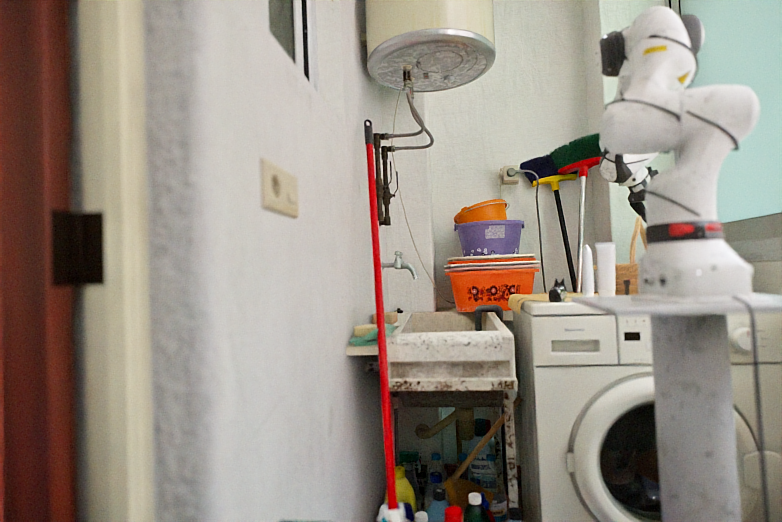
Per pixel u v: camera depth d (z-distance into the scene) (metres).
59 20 0.555
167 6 0.599
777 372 1.141
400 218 1.994
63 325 0.540
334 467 1.067
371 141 1.424
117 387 0.540
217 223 0.600
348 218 1.320
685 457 0.810
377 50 1.493
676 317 0.819
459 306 1.882
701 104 0.813
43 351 0.520
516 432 2.084
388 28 1.452
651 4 1.836
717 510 0.788
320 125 1.085
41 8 0.534
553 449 1.213
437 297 2.154
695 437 0.801
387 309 1.939
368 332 1.233
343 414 1.167
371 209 1.335
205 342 0.580
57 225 0.538
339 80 1.330
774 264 1.245
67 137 0.559
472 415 1.751
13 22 0.538
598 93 1.915
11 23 0.538
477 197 2.141
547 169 2.051
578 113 2.086
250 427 0.663
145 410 0.566
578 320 1.208
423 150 1.988
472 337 1.181
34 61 0.533
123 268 0.544
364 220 1.546
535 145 2.110
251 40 0.728
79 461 0.595
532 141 2.112
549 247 2.087
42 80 0.531
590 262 1.244
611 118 0.872
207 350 0.581
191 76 0.592
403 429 1.965
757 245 1.328
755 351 0.657
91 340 0.559
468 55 1.511
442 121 2.176
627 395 1.154
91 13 0.573
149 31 0.601
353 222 1.381
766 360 1.140
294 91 0.916
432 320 1.928
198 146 0.587
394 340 1.193
